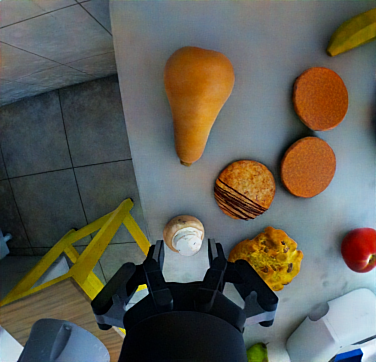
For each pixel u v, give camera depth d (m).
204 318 0.111
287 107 0.250
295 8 0.216
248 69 0.239
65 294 0.481
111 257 1.129
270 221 0.291
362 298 0.301
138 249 1.112
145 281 0.198
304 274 0.316
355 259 0.253
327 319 0.298
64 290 0.478
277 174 0.273
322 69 0.224
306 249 0.303
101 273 1.160
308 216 0.289
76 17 0.350
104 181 1.015
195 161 0.269
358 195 0.280
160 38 0.230
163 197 0.282
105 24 0.409
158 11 0.221
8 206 1.057
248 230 0.294
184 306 0.150
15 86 0.677
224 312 0.143
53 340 0.456
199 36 0.229
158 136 0.261
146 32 0.228
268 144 0.263
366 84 0.238
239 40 0.230
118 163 0.991
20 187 1.026
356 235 0.260
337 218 0.290
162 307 0.142
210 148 0.265
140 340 0.102
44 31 0.368
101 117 0.934
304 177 0.260
